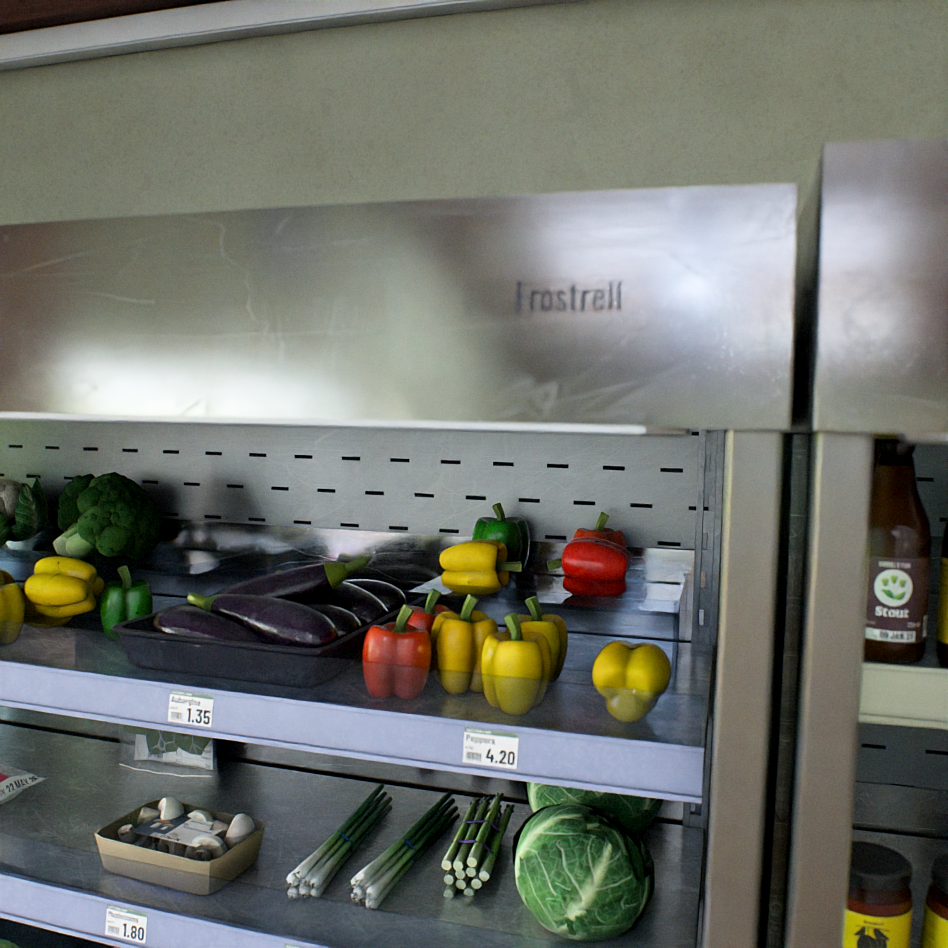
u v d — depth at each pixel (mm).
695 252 509
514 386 542
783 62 1282
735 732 530
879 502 730
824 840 518
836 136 1266
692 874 1024
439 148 1432
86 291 625
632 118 1346
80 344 628
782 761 733
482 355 546
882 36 1244
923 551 717
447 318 552
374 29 1456
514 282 539
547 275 534
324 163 1489
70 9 1539
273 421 666
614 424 526
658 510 1160
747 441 522
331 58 1479
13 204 1671
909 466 727
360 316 568
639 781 760
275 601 960
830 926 518
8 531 1290
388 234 561
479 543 1041
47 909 944
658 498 1159
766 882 850
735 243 503
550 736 785
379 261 563
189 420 687
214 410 600
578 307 529
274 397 587
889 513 721
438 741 812
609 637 1168
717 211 505
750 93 1297
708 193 506
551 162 1383
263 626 936
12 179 1670
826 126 1270
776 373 499
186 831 1001
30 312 640
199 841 972
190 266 601
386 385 565
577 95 1368
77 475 1411
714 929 537
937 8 1222
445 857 975
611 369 525
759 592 523
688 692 924
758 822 529
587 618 1191
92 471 1402
